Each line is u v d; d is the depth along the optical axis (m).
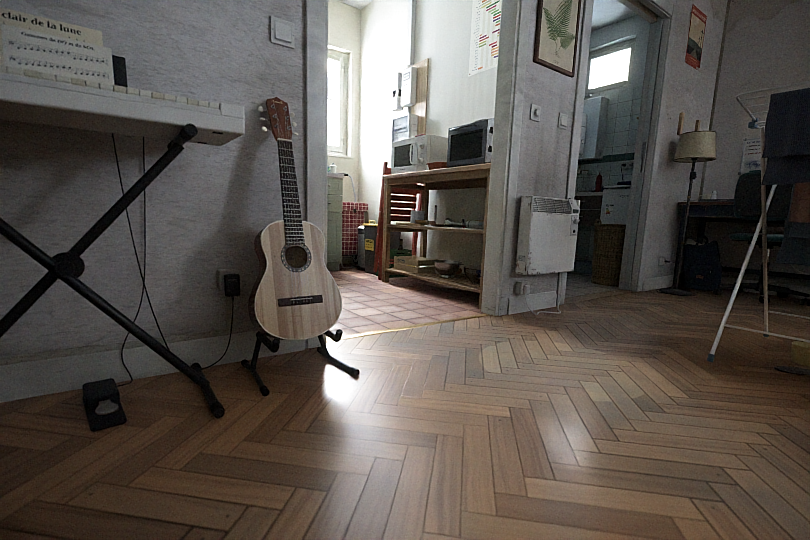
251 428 0.992
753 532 0.710
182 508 0.719
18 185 1.046
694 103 3.354
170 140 1.227
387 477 0.824
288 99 1.415
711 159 3.097
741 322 2.306
